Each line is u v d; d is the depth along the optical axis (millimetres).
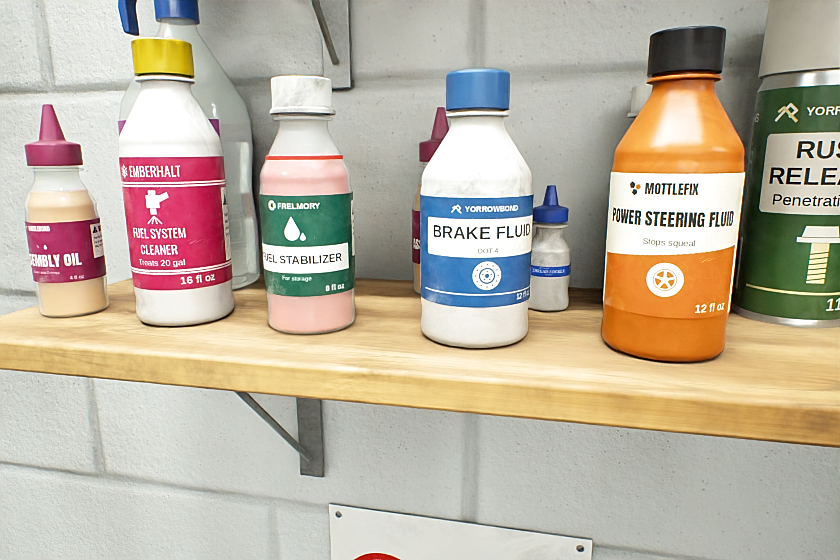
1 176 596
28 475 676
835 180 345
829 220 350
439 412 538
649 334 305
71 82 554
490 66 465
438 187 317
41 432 657
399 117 489
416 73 480
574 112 457
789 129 351
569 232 477
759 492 486
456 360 312
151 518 646
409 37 474
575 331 361
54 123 388
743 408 262
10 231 608
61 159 385
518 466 531
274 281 353
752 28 418
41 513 684
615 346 321
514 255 321
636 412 273
